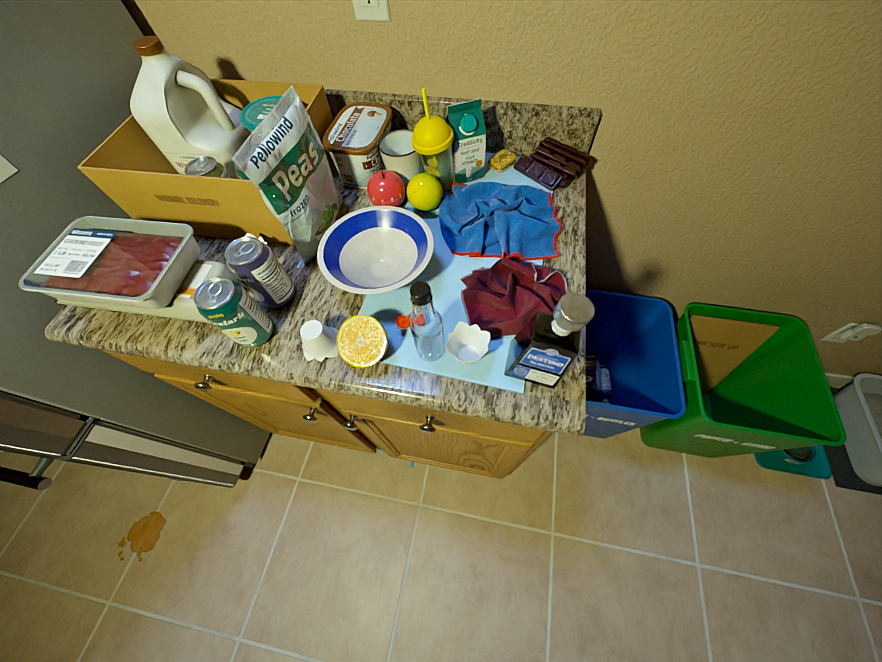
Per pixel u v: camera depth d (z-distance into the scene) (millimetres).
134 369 818
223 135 707
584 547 1198
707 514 1235
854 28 556
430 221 711
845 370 1355
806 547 1178
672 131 736
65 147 633
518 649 1074
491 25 640
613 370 1453
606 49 638
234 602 1153
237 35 735
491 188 738
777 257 961
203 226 685
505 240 641
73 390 702
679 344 1096
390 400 548
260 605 1147
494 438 702
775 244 927
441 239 686
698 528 1215
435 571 1178
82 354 708
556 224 675
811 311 1115
